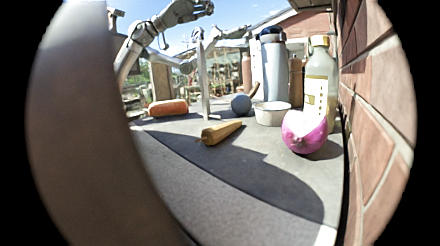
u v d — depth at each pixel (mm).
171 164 194
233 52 6336
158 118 460
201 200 128
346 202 121
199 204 123
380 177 62
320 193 110
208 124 352
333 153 167
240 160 191
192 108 559
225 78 6827
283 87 373
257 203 117
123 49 352
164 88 2893
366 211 61
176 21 370
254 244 78
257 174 158
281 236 80
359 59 171
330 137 213
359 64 165
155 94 2696
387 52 59
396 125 51
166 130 337
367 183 79
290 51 6862
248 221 99
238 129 302
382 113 77
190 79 5591
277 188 131
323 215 86
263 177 152
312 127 153
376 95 93
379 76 83
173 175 169
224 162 191
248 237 85
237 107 374
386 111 68
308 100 236
